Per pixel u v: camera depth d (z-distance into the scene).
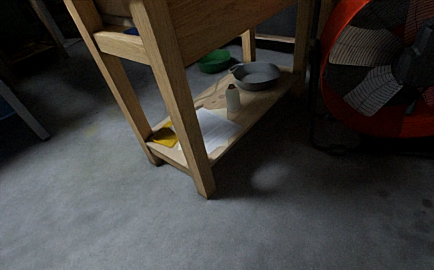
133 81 1.955
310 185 0.969
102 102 1.745
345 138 1.147
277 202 0.929
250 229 0.859
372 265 0.721
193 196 1.002
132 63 2.266
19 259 0.883
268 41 2.247
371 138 1.124
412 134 0.957
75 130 1.505
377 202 0.875
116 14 0.688
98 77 2.112
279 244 0.805
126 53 0.665
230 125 1.061
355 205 0.877
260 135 1.244
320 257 0.757
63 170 1.231
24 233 0.968
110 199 1.046
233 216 0.907
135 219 0.952
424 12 0.701
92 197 1.068
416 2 0.725
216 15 0.656
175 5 0.542
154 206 0.989
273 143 1.185
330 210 0.875
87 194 1.085
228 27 0.713
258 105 1.154
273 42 2.212
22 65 2.644
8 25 2.717
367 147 1.038
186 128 0.708
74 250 0.883
